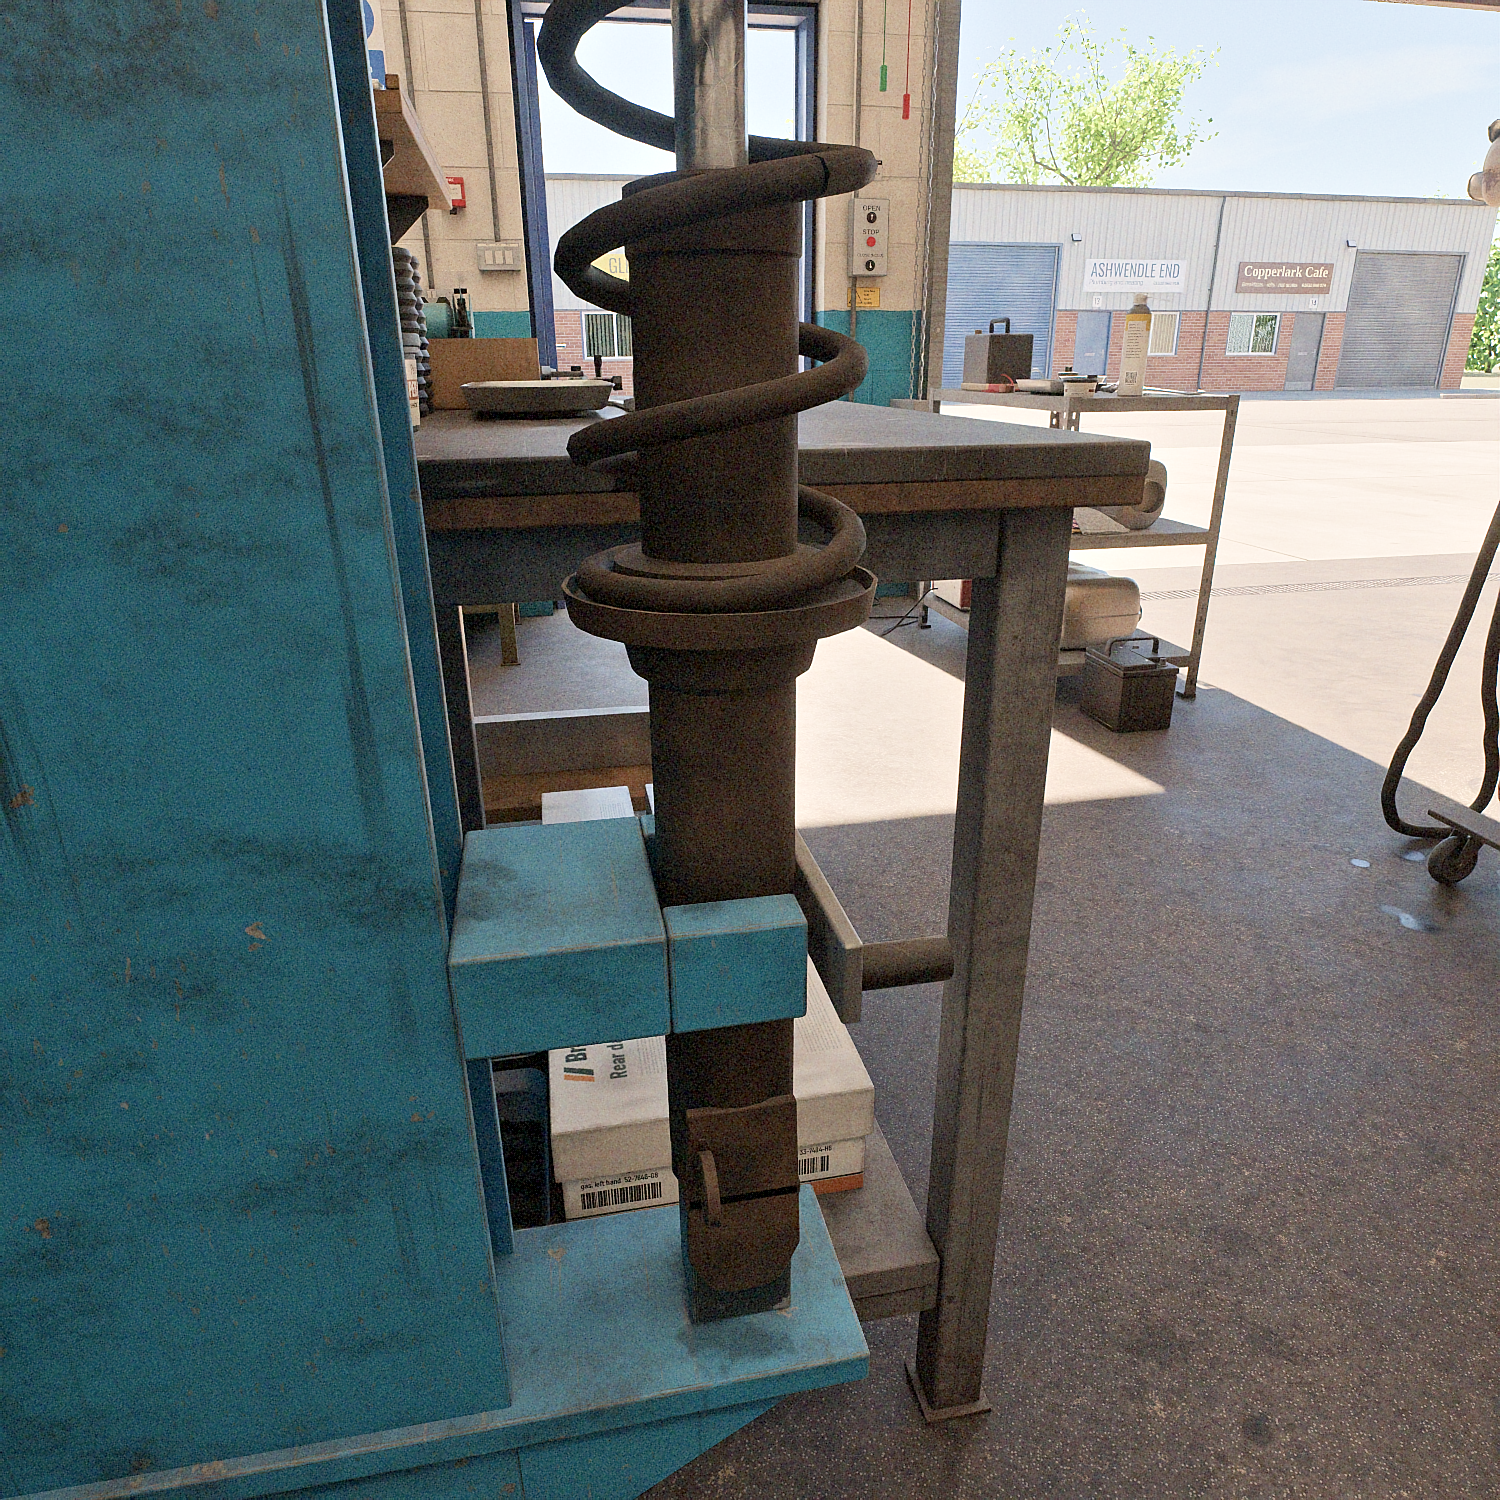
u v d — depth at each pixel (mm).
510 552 609
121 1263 347
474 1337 390
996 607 684
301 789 301
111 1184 335
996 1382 997
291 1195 350
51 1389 360
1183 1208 1200
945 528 658
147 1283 352
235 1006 321
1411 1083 1400
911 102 3641
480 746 1934
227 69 237
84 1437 370
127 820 294
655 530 325
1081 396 2666
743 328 296
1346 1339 1034
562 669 3336
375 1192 357
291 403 264
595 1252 479
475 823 1653
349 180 315
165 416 259
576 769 1987
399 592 288
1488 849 2061
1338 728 2741
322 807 304
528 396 906
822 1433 952
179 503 267
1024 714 713
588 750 1978
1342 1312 1064
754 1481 911
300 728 295
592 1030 343
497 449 608
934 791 2369
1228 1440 939
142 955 309
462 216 3489
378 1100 344
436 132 3386
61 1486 376
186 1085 328
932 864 2028
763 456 312
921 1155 1287
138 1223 342
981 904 763
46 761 284
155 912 305
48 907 298
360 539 280
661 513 320
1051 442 618
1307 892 1905
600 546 618
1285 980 1637
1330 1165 1260
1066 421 2631
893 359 3951
